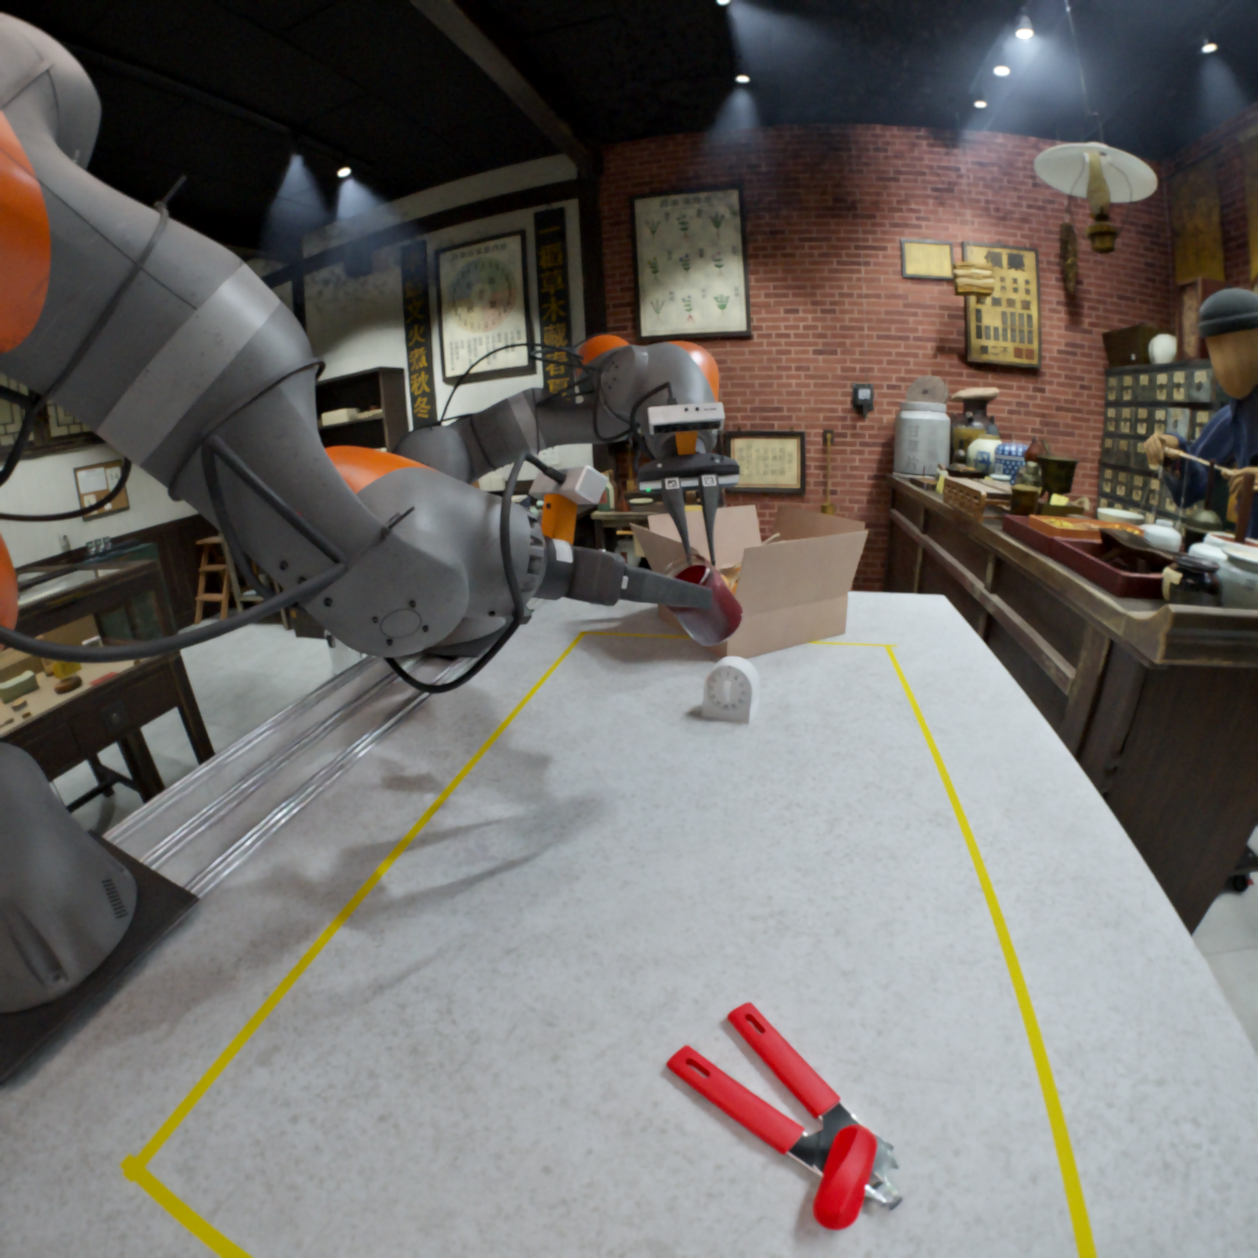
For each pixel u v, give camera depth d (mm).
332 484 290
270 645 3644
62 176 131
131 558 3313
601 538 3103
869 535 3078
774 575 1002
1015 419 2611
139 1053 298
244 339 239
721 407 641
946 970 393
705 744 792
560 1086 334
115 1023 318
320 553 297
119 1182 193
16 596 352
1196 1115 194
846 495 3040
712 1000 404
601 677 1024
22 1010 273
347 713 900
